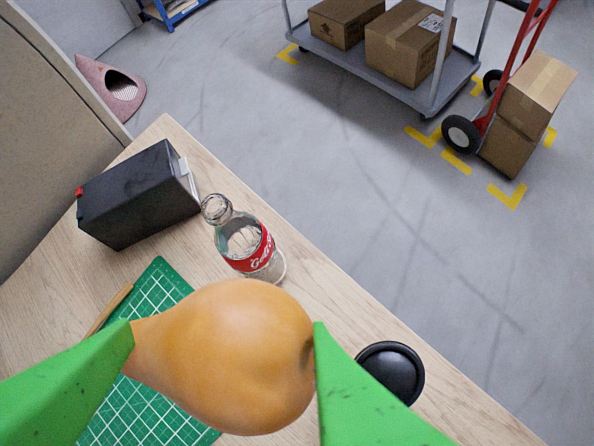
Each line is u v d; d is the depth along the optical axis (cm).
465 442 29.8
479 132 133.3
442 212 136.0
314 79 174.3
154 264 42.7
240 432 10.5
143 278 42.1
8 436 6.1
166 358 11.1
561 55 166.6
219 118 171.5
